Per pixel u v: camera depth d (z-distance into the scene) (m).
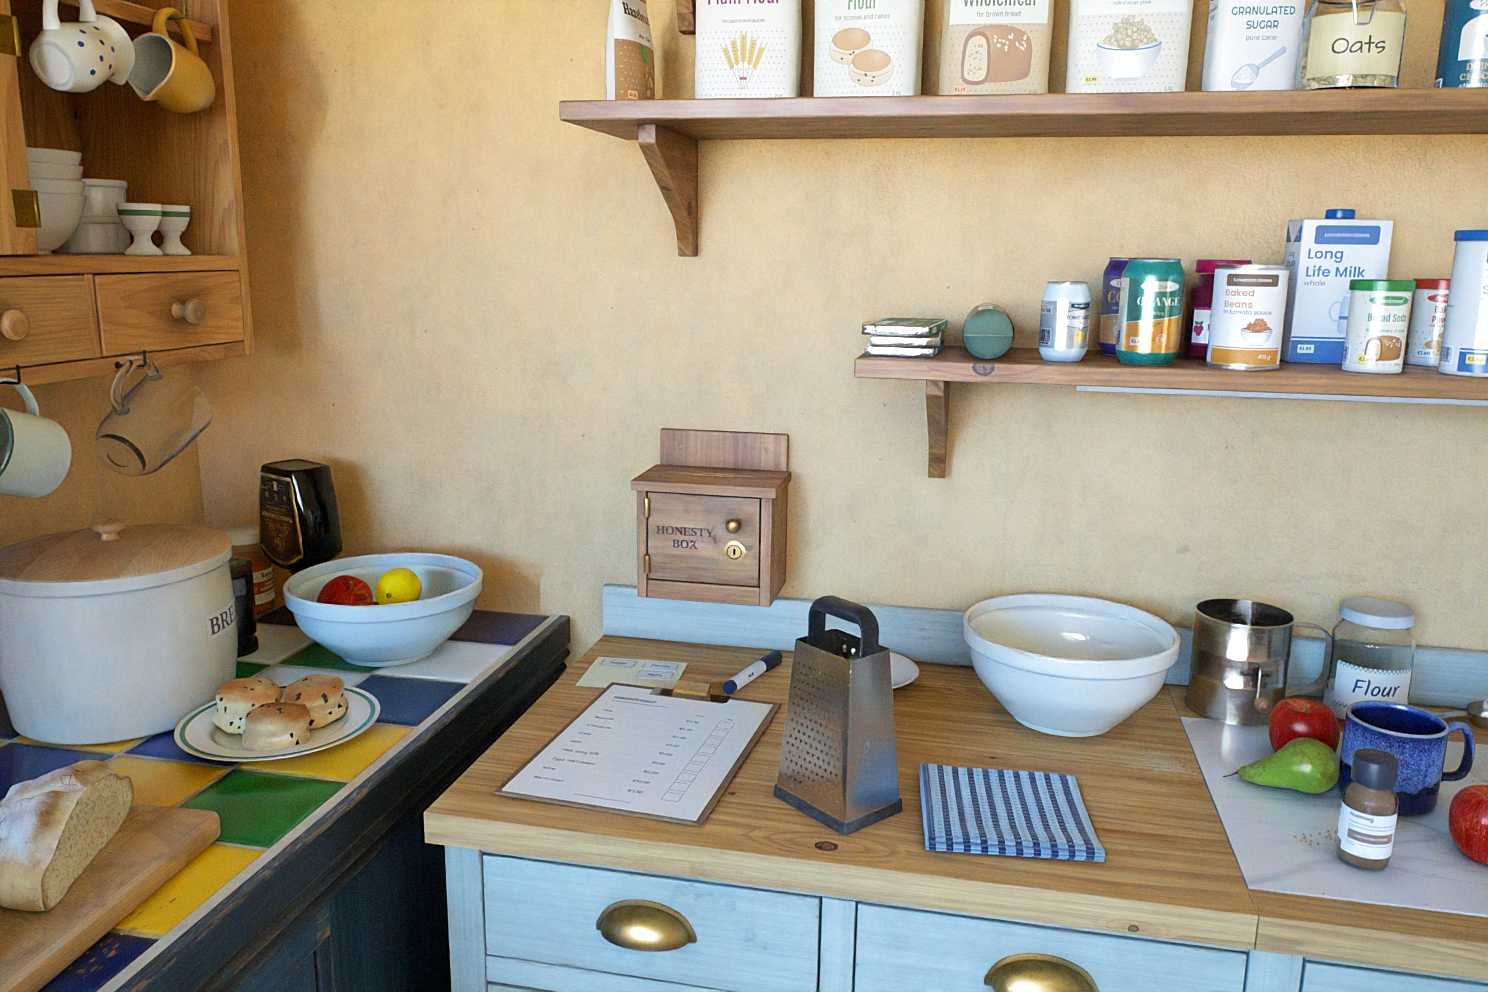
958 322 1.468
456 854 1.160
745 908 1.102
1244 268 1.196
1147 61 1.237
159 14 1.284
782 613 1.579
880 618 1.550
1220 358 1.228
